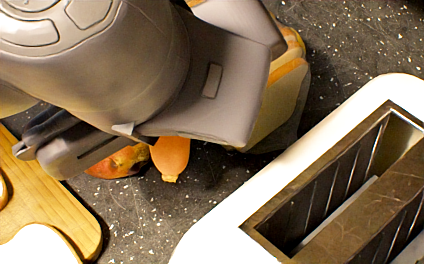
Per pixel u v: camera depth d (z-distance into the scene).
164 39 0.399
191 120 0.465
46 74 0.349
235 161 0.789
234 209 0.522
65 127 0.526
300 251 0.502
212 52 0.469
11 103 0.409
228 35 0.472
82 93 0.376
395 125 0.679
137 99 0.431
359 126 0.571
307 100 0.846
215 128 0.467
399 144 0.692
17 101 0.411
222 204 0.534
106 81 0.371
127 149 0.743
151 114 0.456
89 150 0.569
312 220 0.600
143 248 0.721
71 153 0.542
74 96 0.379
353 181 0.620
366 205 0.527
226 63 0.470
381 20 0.814
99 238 0.706
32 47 0.336
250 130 0.474
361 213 0.522
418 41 0.788
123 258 0.713
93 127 0.535
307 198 0.559
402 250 0.605
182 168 0.657
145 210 0.747
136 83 0.395
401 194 0.533
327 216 0.623
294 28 0.918
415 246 0.593
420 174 0.545
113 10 0.344
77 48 0.340
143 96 0.432
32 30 0.334
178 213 0.747
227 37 0.472
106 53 0.352
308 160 0.551
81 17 0.337
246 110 0.470
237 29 0.530
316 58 0.887
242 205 0.524
